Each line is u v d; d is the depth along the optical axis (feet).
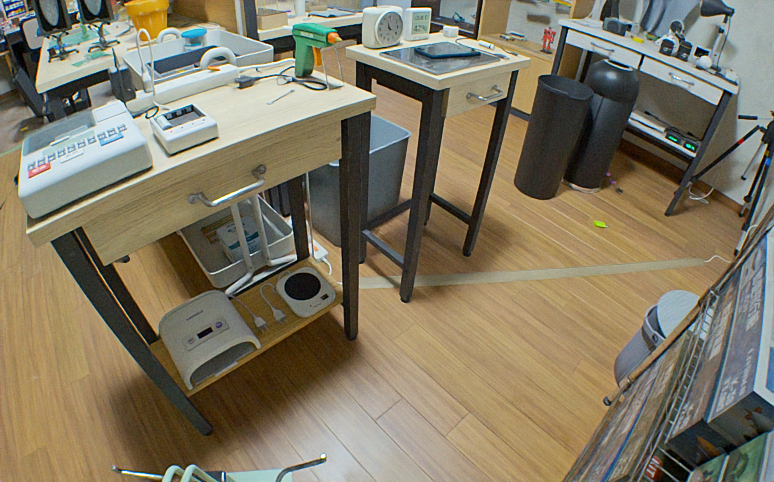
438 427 2.932
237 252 3.548
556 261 4.429
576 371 3.301
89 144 1.278
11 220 4.673
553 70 5.776
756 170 4.951
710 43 4.740
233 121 1.728
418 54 2.581
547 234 4.804
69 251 1.320
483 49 2.951
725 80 3.825
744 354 1.092
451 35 3.183
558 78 4.791
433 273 4.238
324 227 4.473
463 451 2.772
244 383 3.160
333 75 9.077
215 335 2.566
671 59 4.162
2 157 6.255
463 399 3.124
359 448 2.787
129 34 3.702
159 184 1.422
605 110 4.688
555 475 2.573
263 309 3.099
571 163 5.492
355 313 3.288
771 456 0.741
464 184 5.584
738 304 1.450
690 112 5.581
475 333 3.649
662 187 5.940
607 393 3.103
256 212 3.249
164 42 2.971
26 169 1.152
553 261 4.428
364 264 4.309
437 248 4.541
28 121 7.665
